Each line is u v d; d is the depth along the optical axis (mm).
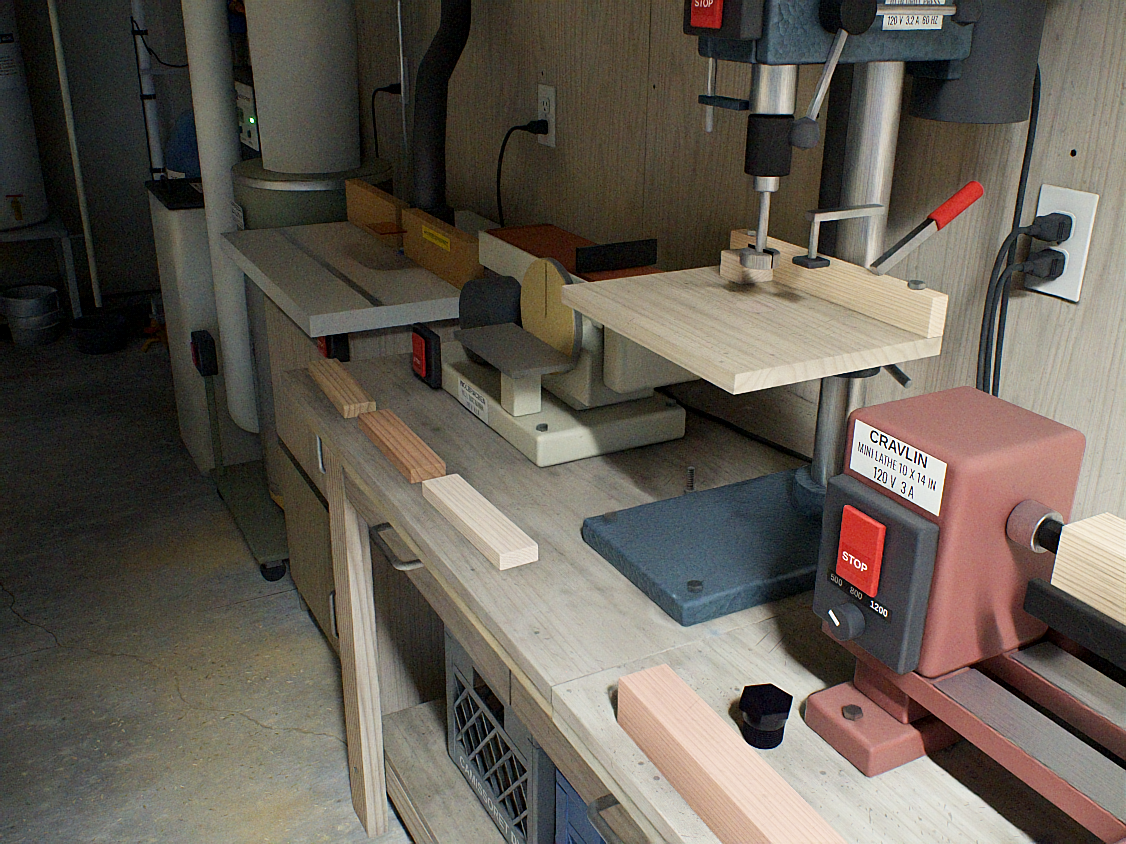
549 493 1297
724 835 773
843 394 1140
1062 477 789
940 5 929
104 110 4739
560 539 1192
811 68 1468
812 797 823
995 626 814
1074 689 796
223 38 2638
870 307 1035
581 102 2023
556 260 1360
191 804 1996
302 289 1883
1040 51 1156
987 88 1048
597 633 1023
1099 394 1165
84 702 2268
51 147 4691
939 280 1334
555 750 1094
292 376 1656
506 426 1420
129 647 2453
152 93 4523
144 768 2084
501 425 1434
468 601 1097
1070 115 1138
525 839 1596
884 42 961
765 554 1110
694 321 1018
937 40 989
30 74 4561
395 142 2930
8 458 3381
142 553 2846
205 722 2209
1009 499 768
